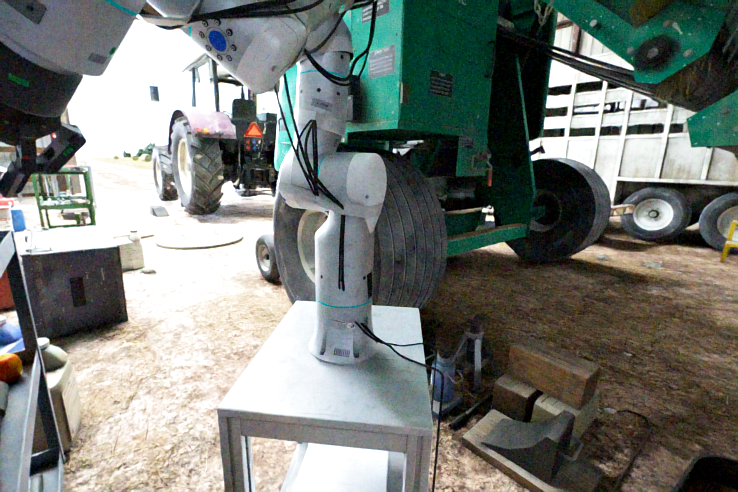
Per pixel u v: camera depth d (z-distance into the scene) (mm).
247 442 624
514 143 3425
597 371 1310
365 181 635
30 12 269
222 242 4209
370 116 1434
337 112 686
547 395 1368
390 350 778
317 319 752
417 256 1657
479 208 4003
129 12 309
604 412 1477
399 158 1885
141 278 3017
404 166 1823
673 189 4610
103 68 333
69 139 385
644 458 1243
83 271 2017
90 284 2052
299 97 688
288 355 749
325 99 671
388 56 1314
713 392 1615
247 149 6093
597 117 5090
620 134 4972
